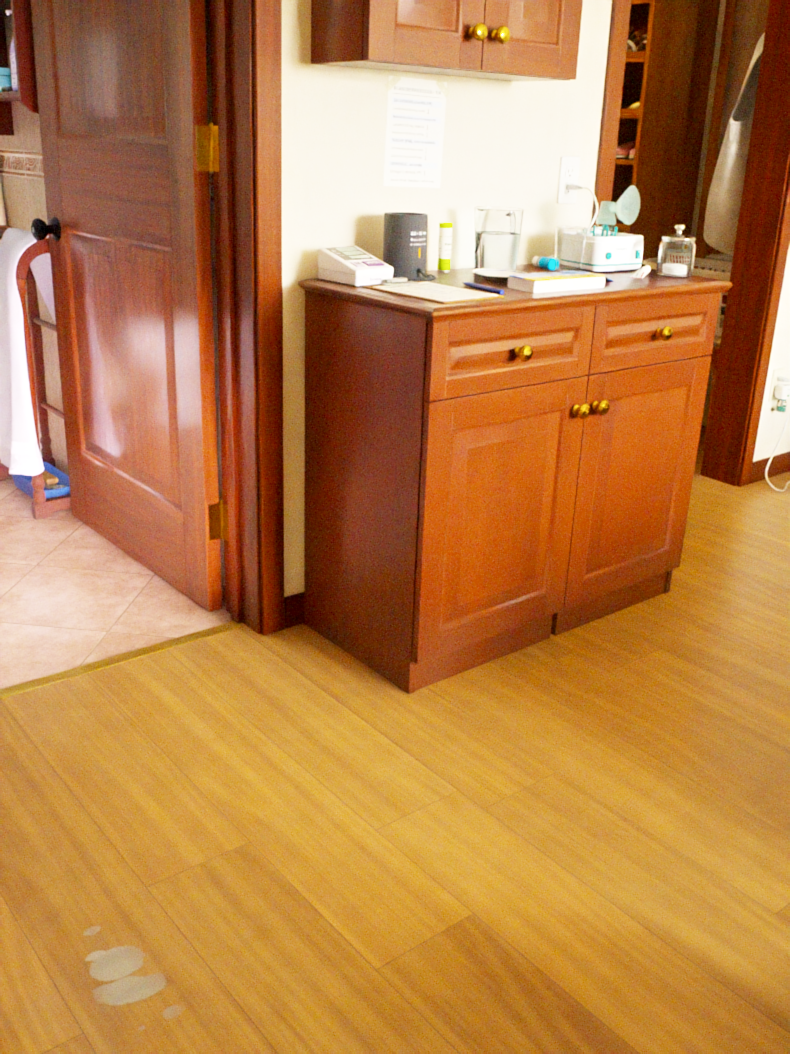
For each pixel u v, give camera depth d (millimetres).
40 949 1426
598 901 1559
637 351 2214
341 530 2197
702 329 2351
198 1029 1308
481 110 2277
